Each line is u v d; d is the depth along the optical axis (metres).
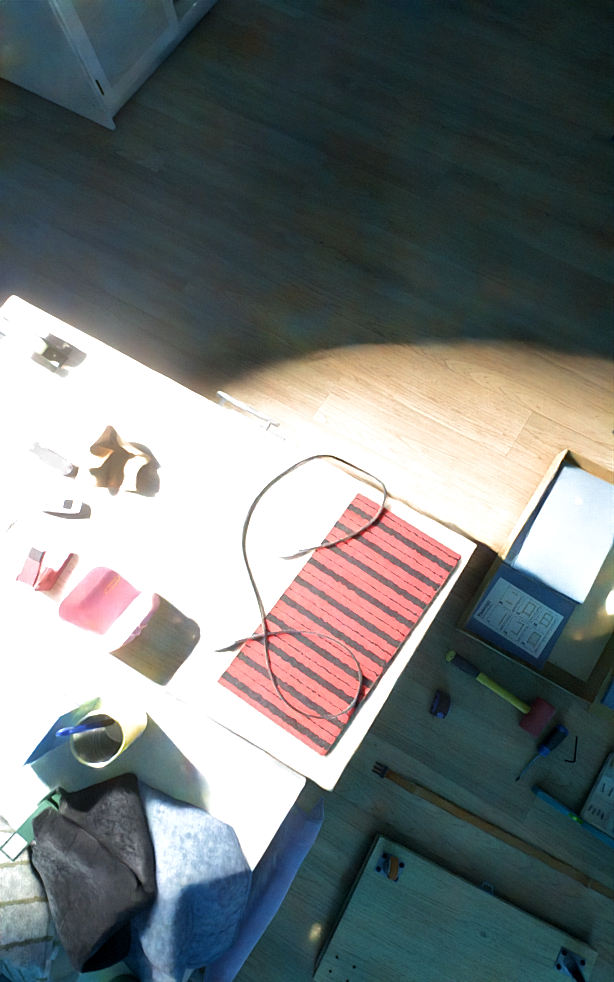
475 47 1.994
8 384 0.891
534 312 1.742
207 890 0.693
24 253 1.819
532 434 1.648
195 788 0.766
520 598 1.513
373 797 1.424
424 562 0.811
